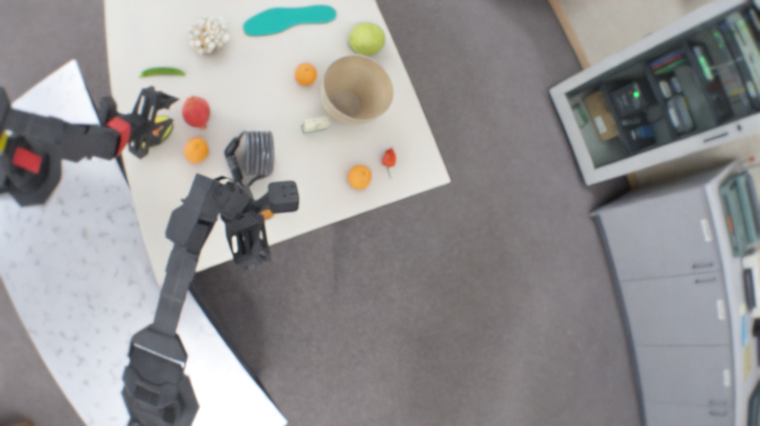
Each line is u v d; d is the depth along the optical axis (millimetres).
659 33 1640
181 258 580
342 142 1094
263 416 990
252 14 1043
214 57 985
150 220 872
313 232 1783
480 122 2227
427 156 1188
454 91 2192
